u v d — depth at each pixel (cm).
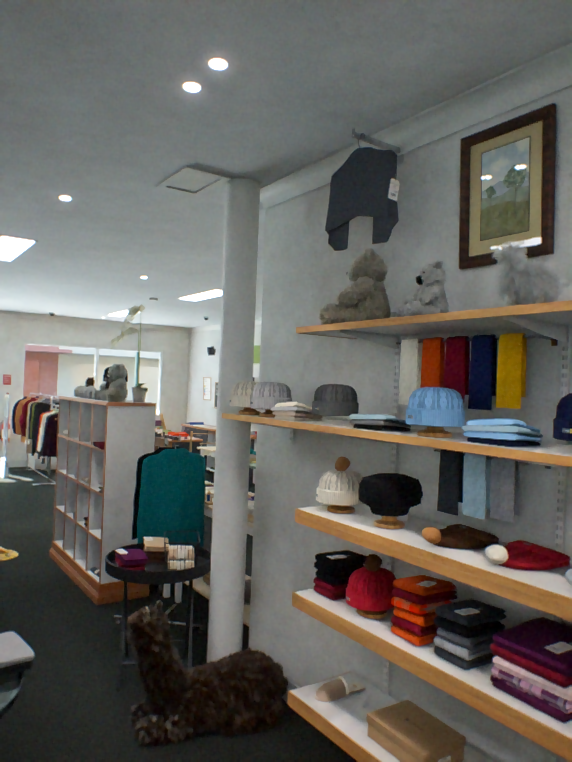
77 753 292.2
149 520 419.3
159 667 304.9
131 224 478.5
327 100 258.6
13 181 383.4
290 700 279.0
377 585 249.9
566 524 214.4
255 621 380.0
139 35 215.2
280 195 371.5
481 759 234.1
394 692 279.8
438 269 236.7
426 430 227.3
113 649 405.8
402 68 230.5
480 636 211.8
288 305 363.1
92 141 313.5
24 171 363.7
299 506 346.2
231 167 343.4
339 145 306.2
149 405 507.2
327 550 323.9
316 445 335.3
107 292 863.0
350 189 278.2
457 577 203.6
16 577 542.4
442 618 217.8
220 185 375.5
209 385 1301.2
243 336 359.0
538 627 203.4
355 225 315.1
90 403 554.0
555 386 219.8
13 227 503.2
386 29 205.9
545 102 227.5
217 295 846.4
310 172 340.4
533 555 203.7
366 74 235.9
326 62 228.3
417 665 216.6
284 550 356.9
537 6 190.6
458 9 193.6
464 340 236.3
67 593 507.3
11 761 284.2
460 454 237.2
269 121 281.4
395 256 290.0
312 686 285.9
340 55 223.1
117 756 291.0
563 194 220.1
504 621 233.5
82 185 386.0
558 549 215.1
